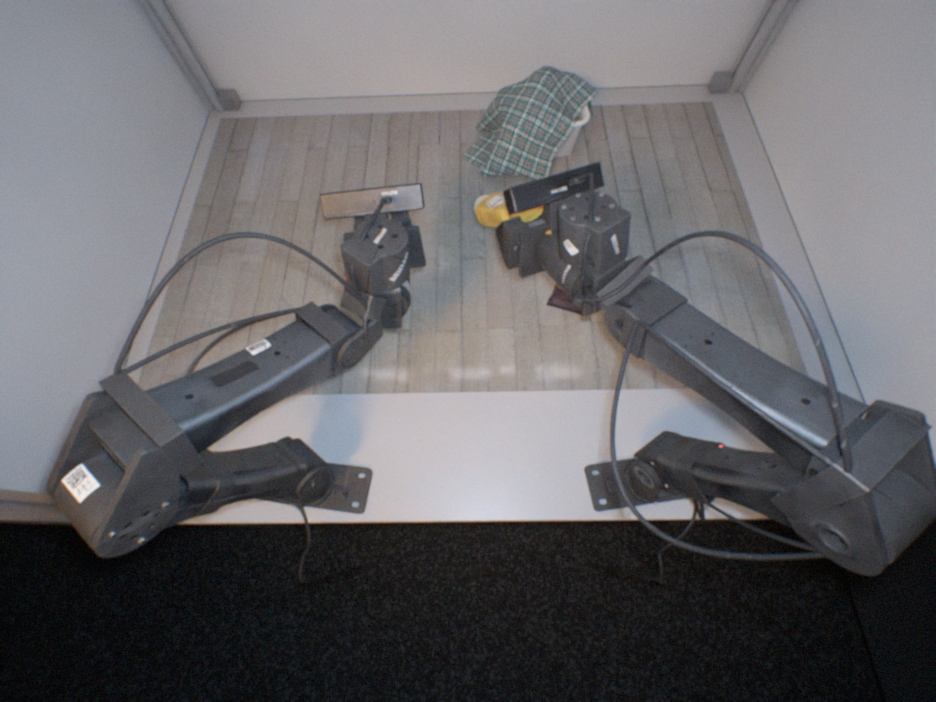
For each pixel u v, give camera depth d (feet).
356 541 4.939
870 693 4.237
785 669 4.335
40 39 2.242
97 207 2.564
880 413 1.102
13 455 2.073
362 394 2.612
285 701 4.361
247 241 3.105
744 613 4.538
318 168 3.371
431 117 3.561
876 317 2.412
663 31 3.233
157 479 1.156
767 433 1.197
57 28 2.336
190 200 3.283
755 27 3.187
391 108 3.622
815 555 1.232
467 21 3.161
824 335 2.671
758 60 3.307
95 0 2.577
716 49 3.355
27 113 2.169
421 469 2.423
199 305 2.901
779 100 3.136
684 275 2.874
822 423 1.095
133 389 1.159
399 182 3.285
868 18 2.426
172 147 3.217
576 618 4.568
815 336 0.925
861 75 2.476
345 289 1.675
